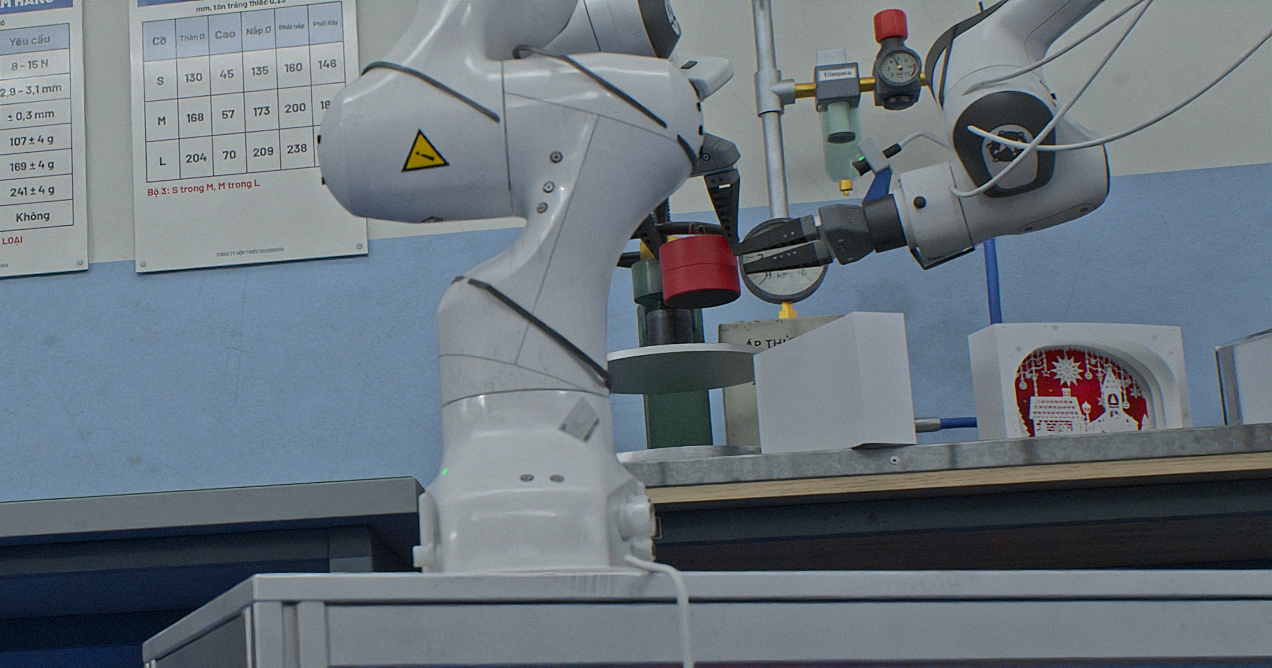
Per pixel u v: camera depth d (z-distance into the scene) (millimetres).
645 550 1488
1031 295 2751
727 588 1344
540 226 1525
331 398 2910
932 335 2766
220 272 2976
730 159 2243
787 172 2844
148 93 3040
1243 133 2737
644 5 2123
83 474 2960
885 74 2647
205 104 3019
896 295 2785
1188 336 2703
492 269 1527
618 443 2820
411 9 2993
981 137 2130
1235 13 2767
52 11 3094
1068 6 2169
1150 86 2771
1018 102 2118
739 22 2895
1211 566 2593
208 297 2973
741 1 2900
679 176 1554
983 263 2770
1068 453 1993
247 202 2979
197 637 1486
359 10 3008
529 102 1542
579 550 1400
